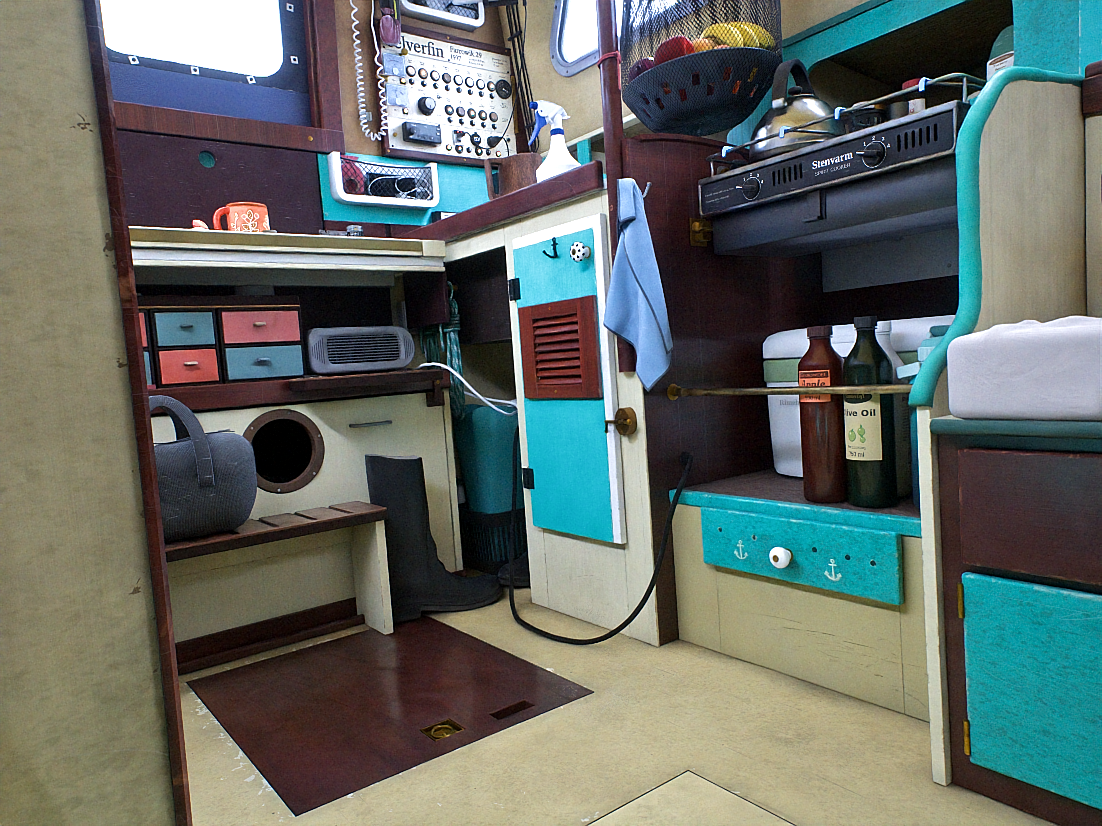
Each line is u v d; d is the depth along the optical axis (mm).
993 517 871
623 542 1495
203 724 1279
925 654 1107
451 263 2103
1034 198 1079
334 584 1739
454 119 2254
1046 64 1273
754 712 1178
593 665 1400
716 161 1455
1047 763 858
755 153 1399
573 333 1540
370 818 973
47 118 392
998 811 904
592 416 1518
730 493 1399
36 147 389
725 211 1394
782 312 1675
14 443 385
